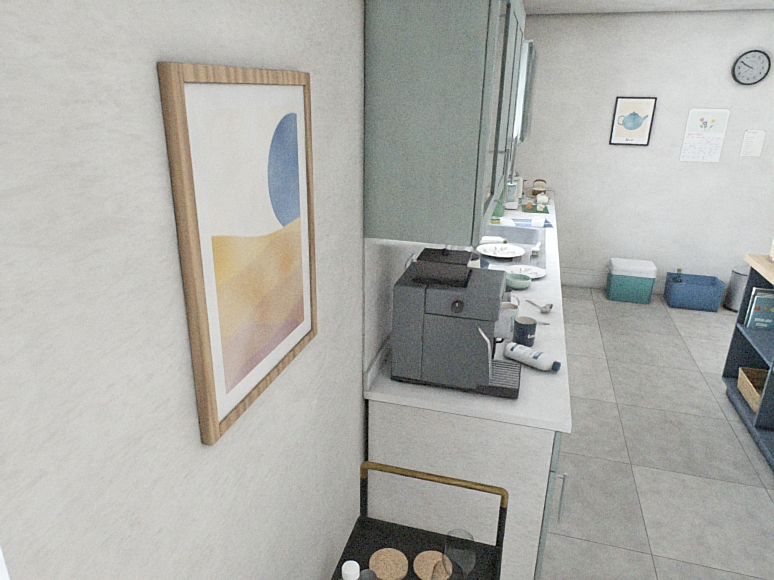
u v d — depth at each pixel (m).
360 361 1.643
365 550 1.461
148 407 0.703
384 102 1.391
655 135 4.738
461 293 1.587
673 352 4.013
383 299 1.801
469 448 1.662
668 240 4.987
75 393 0.584
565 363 1.886
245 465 0.985
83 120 0.555
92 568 0.638
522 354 1.853
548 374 1.811
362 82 1.381
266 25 0.888
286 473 1.176
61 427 0.571
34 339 0.527
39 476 0.551
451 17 1.285
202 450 0.840
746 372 3.295
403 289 1.630
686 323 4.520
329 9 1.129
